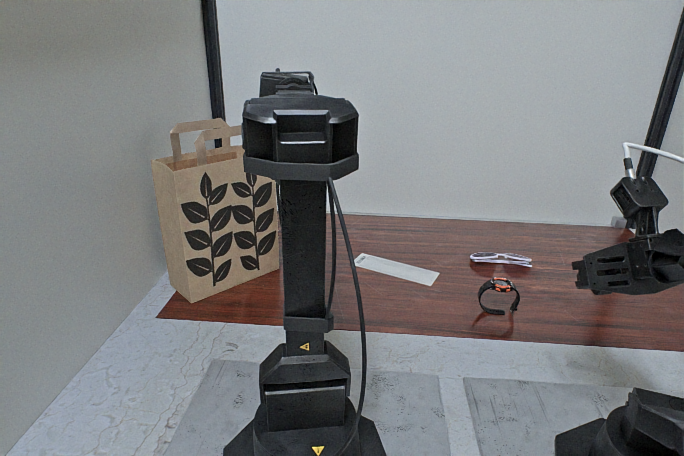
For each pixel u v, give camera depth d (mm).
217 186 887
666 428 453
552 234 1273
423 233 1263
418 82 1235
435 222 1336
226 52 1244
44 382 663
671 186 1172
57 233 675
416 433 625
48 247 658
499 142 1282
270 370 485
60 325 692
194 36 1139
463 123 1269
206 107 1242
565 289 1003
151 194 957
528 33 1166
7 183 578
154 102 951
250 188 943
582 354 804
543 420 650
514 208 1356
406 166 1331
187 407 677
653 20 1132
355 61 1226
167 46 997
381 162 1332
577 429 625
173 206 862
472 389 704
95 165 759
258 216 977
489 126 1266
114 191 819
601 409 671
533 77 1207
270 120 355
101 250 788
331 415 524
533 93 1223
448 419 665
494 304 943
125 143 848
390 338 836
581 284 559
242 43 1231
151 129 943
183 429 624
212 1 1169
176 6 1031
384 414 655
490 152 1295
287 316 454
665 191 1195
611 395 697
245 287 986
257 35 1220
